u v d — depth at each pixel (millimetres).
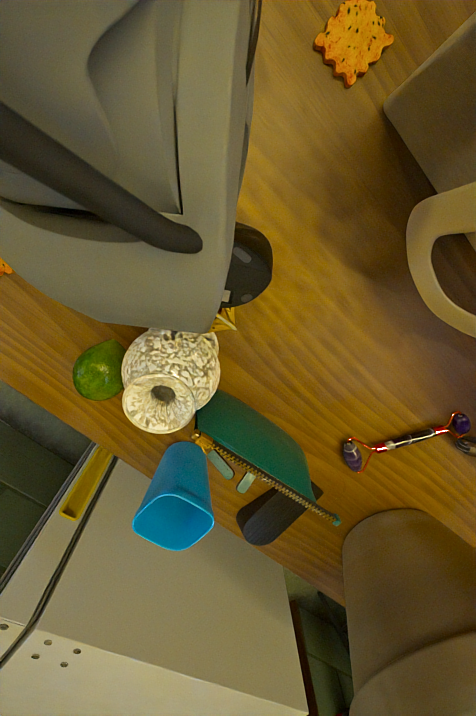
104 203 68
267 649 490
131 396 210
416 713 236
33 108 57
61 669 380
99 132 64
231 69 68
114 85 62
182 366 229
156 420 221
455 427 365
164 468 321
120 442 369
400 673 259
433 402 365
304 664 1452
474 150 226
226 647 455
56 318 309
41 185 84
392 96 238
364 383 351
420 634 276
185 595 481
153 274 110
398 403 363
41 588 382
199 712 435
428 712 232
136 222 75
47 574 397
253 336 325
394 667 265
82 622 379
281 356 335
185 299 121
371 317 322
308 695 1357
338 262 299
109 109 65
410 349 337
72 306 142
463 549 352
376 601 327
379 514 424
